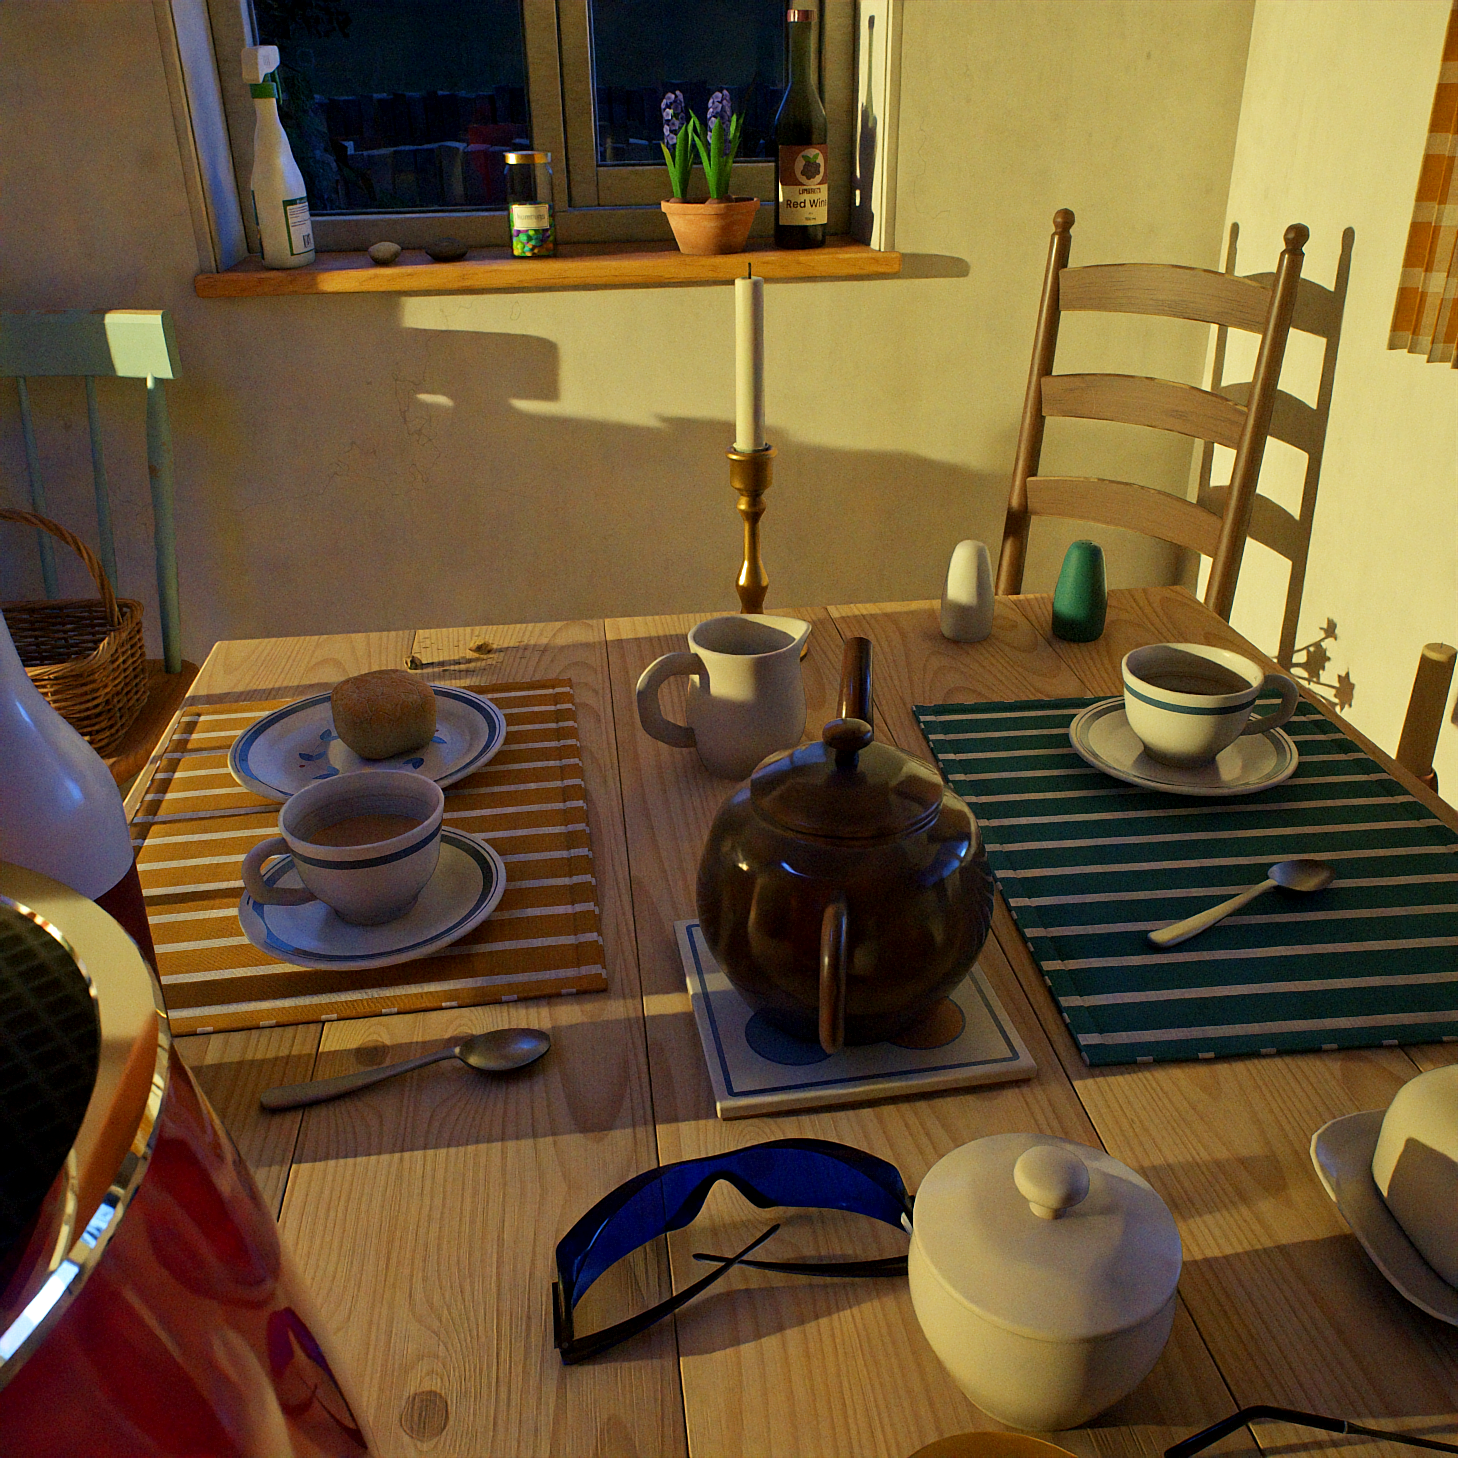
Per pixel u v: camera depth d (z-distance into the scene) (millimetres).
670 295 1877
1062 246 1807
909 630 1125
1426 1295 506
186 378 1854
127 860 551
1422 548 1519
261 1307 216
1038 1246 443
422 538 1991
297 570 1992
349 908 716
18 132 1699
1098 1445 461
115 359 1747
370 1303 520
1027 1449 355
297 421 1896
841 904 561
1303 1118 601
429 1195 569
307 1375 229
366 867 696
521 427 1935
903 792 600
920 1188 477
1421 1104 529
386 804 768
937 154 1835
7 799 502
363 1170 583
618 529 2019
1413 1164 524
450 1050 632
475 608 2048
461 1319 513
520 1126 606
